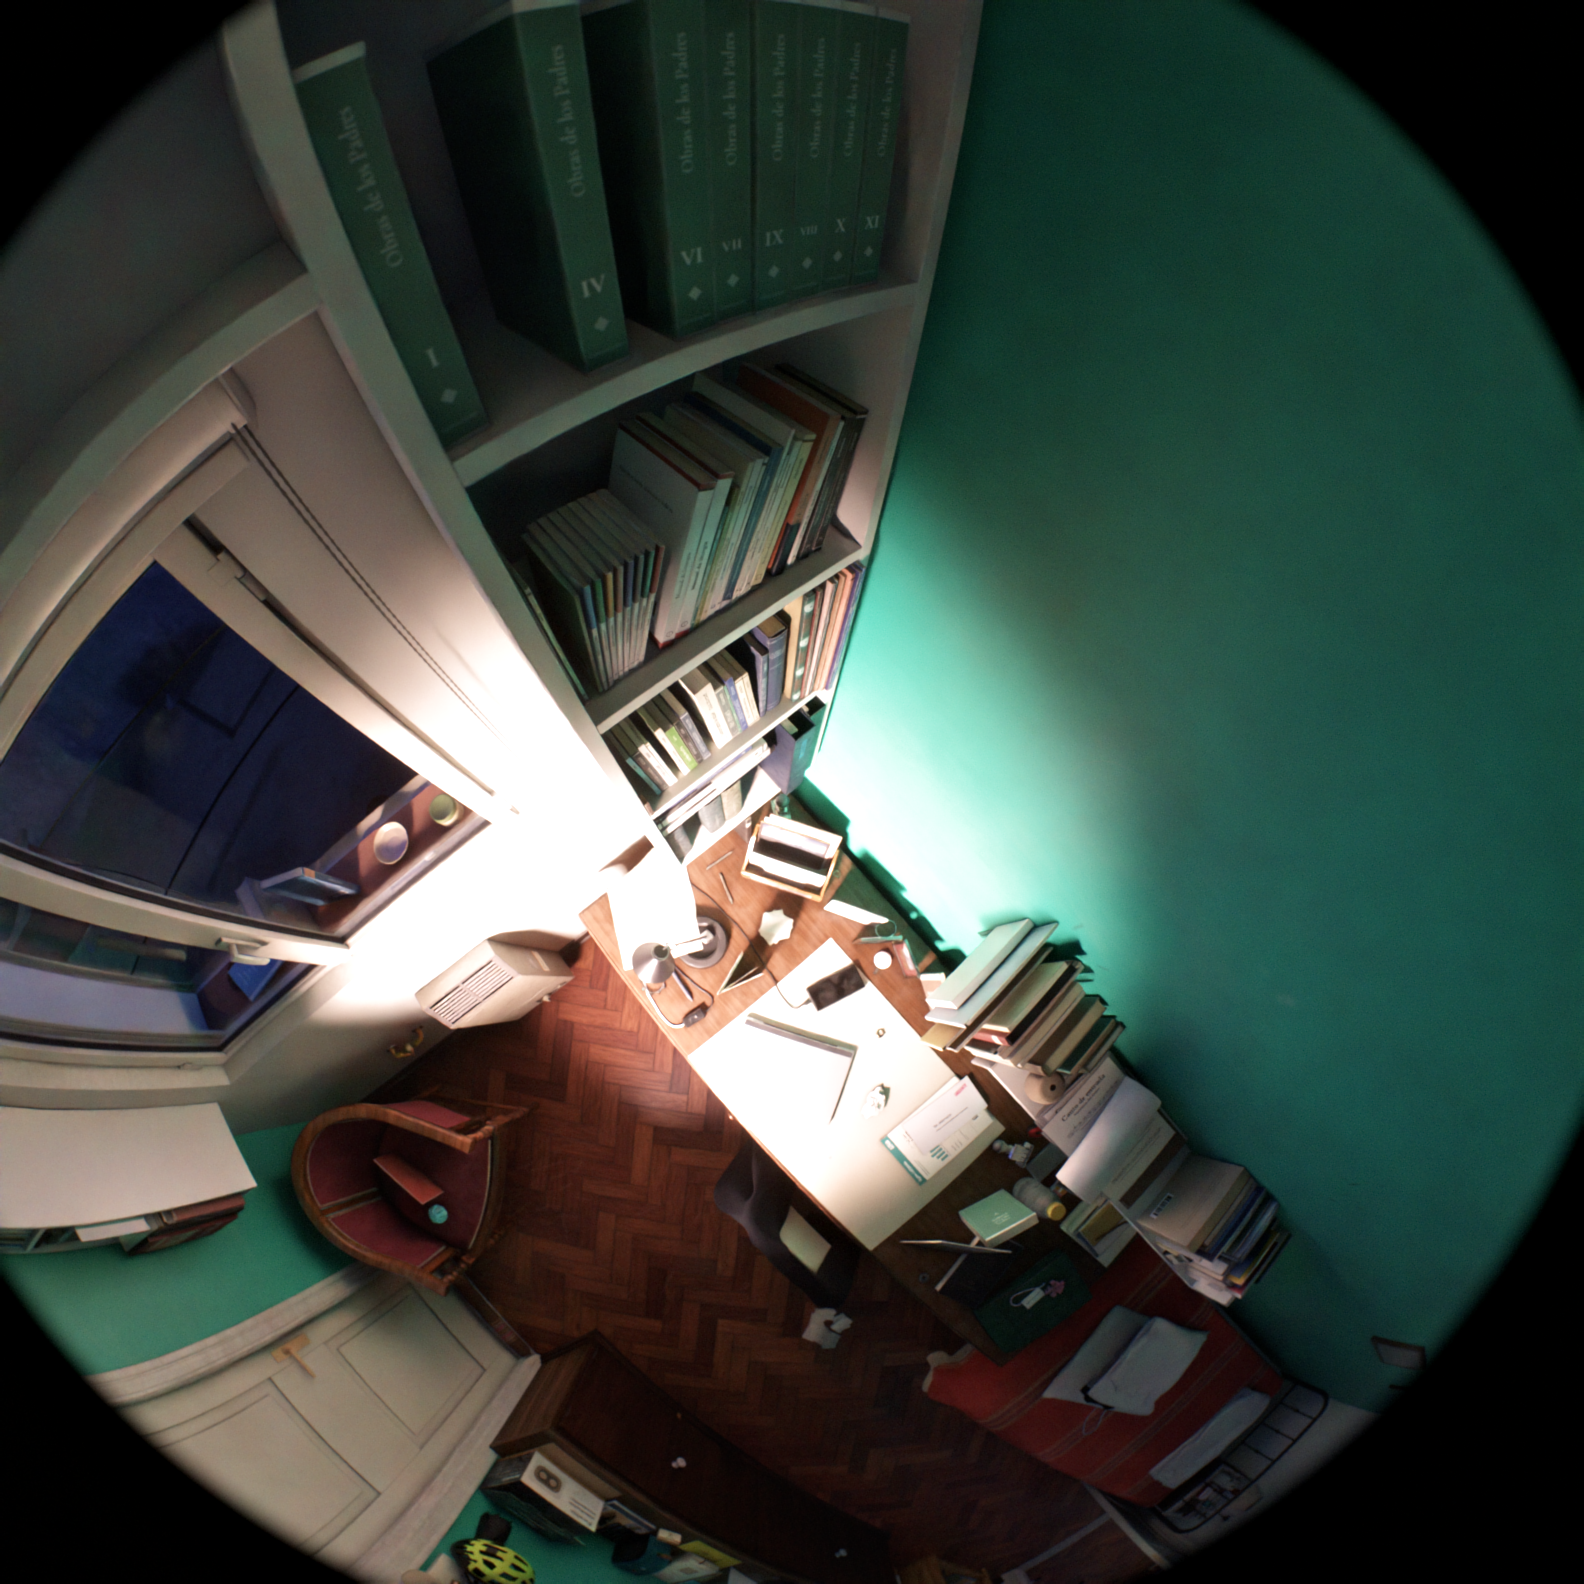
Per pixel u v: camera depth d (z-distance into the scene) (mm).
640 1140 1928
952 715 807
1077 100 156
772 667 805
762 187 218
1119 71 116
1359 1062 376
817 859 1570
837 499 582
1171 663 433
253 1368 529
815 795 1619
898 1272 1162
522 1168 1856
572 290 220
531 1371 1356
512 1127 1925
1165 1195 817
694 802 1009
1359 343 140
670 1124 1957
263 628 483
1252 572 312
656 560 472
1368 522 205
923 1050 1424
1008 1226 1045
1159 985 716
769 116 176
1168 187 168
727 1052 1431
